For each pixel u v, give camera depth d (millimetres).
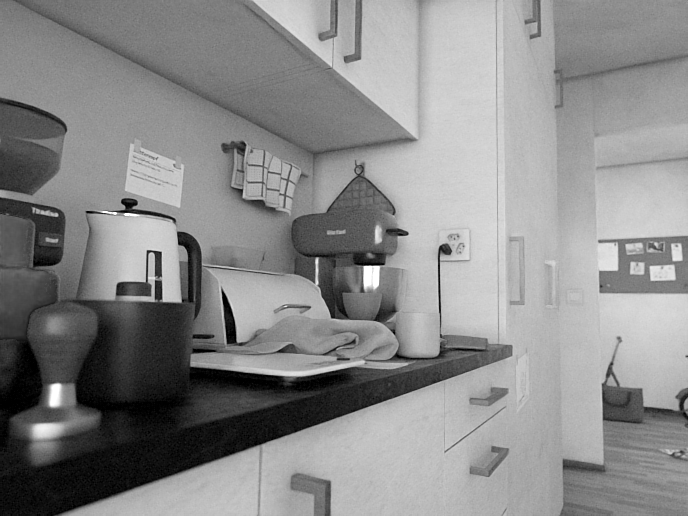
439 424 828
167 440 320
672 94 3078
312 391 492
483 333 1324
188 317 435
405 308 1444
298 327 792
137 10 871
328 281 1376
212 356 638
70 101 934
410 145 1484
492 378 1156
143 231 697
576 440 3173
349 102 1239
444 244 1361
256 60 1039
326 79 1118
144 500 325
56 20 908
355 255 1301
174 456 325
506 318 1307
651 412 4746
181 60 1046
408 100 1407
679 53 3036
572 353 3231
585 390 3173
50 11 880
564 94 3402
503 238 1321
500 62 1369
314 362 590
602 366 5230
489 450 1113
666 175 5093
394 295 1239
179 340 422
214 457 356
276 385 525
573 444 3180
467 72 1413
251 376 542
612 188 5334
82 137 953
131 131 1048
